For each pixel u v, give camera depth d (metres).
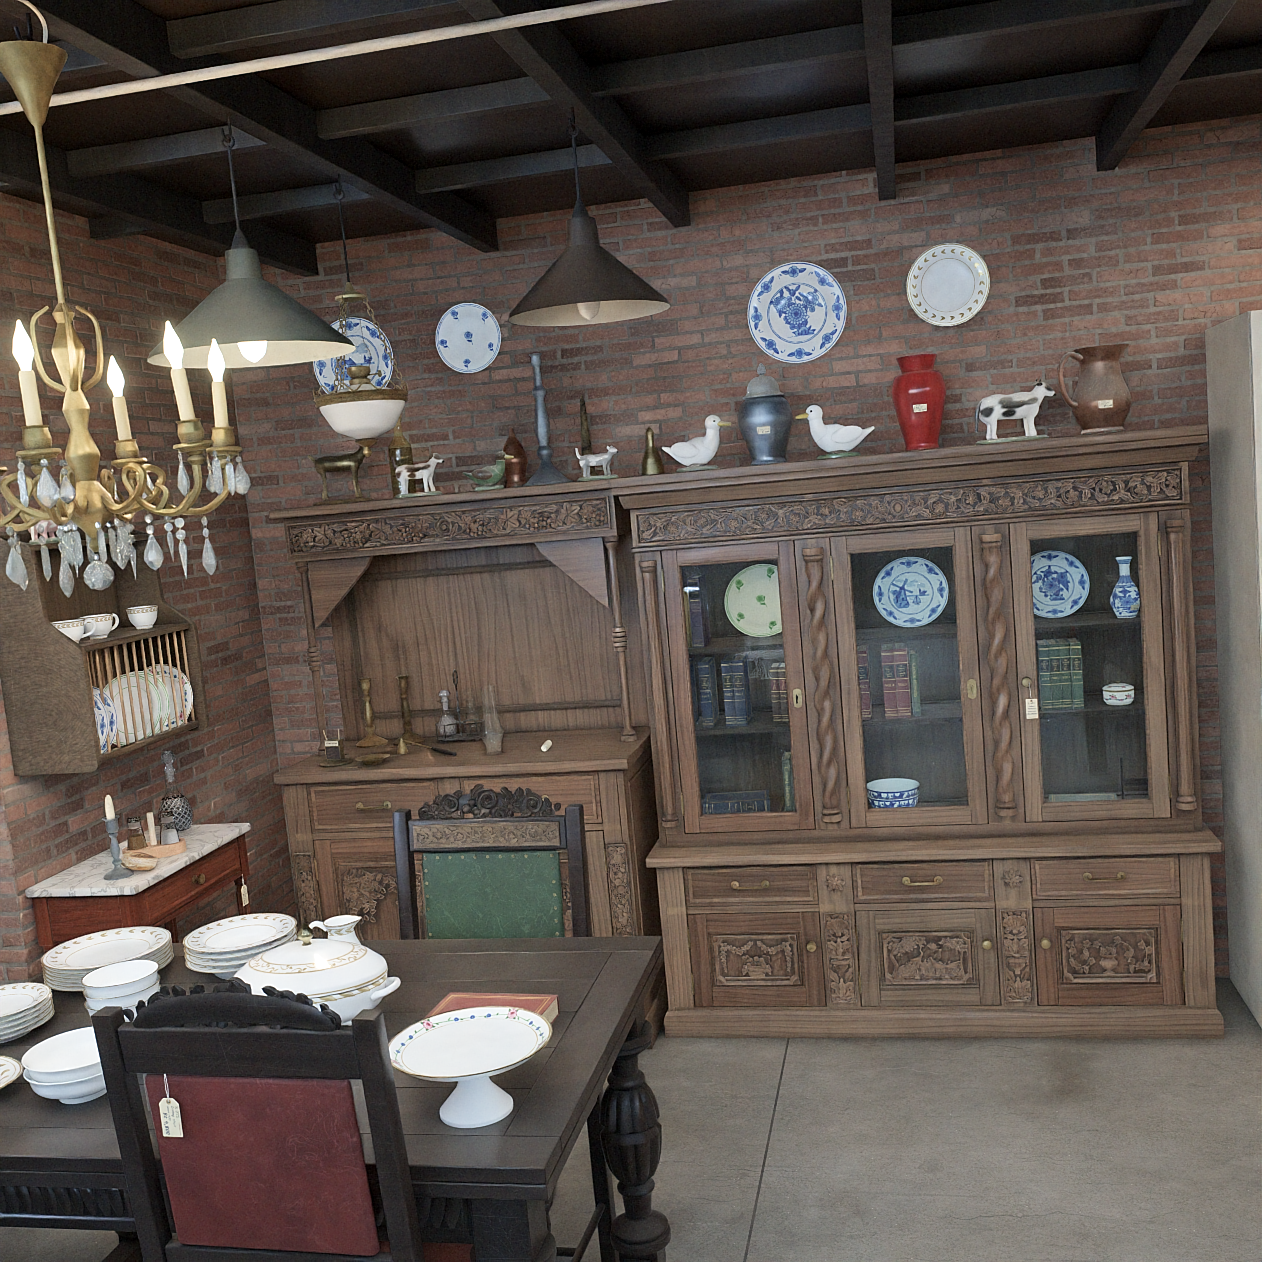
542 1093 1.992
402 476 4.122
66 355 1.979
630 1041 2.549
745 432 3.865
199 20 2.276
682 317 4.076
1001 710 3.676
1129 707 3.679
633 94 2.969
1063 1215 2.837
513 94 2.778
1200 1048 3.554
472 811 2.779
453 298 4.215
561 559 3.979
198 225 3.561
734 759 4.206
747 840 3.905
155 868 3.312
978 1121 3.271
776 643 3.852
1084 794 3.872
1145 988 3.638
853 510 3.700
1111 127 3.486
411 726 4.311
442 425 4.277
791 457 4.061
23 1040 2.393
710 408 4.094
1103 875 3.621
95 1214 1.998
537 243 4.136
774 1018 3.855
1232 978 3.955
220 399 2.124
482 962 2.583
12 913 3.211
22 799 3.251
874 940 3.777
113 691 3.519
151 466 2.071
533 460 4.233
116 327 3.773
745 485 3.743
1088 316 3.836
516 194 3.842
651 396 4.125
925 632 3.797
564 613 4.239
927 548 3.997
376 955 2.315
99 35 2.089
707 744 4.218
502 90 2.782
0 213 3.306
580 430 4.189
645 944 2.600
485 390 4.233
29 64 1.916
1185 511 3.536
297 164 3.302
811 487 3.711
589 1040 2.169
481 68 2.697
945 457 3.603
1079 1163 3.037
